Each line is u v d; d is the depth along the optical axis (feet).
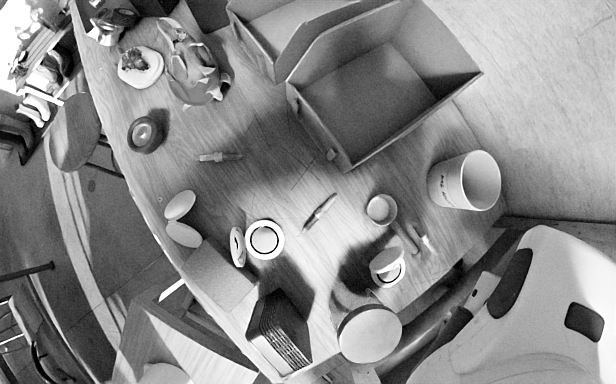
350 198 1.153
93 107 1.917
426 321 1.062
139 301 1.635
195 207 1.141
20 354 3.734
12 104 3.056
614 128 0.353
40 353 2.839
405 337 1.061
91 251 3.891
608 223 0.493
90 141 1.912
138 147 0.995
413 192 1.158
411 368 0.917
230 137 1.150
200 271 1.023
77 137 1.909
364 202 1.154
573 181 0.654
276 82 1.114
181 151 1.145
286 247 1.145
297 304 1.141
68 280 3.863
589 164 0.533
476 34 0.771
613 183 0.427
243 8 1.015
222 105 1.152
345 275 1.146
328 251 1.147
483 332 0.196
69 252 3.877
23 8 1.736
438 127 1.167
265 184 1.148
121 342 1.579
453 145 1.167
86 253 3.887
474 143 1.170
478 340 0.191
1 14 1.393
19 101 3.203
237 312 1.135
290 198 1.149
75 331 3.837
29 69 2.428
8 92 2.741
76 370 2.861
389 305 1.147
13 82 2.707
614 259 0.473
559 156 0.690
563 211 0.774
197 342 1.601
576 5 0.267
